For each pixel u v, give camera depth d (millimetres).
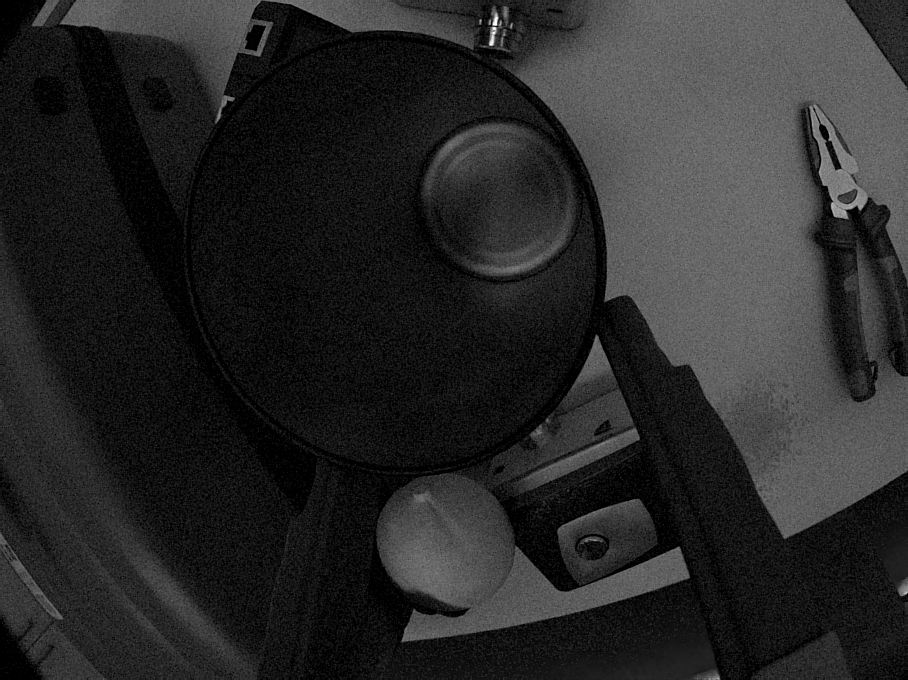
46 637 787
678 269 280
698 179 260
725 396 298
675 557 347
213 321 121
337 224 196
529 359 153
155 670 180
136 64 221
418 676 1352
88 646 218
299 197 162
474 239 296
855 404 279
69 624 211
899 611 379
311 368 149
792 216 253
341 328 176
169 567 151
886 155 221
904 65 192
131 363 173
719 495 67
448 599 227
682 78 242
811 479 304
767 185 251
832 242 233
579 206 277
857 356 245
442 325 220
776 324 277
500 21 223
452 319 230
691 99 245
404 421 143
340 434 131
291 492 228
